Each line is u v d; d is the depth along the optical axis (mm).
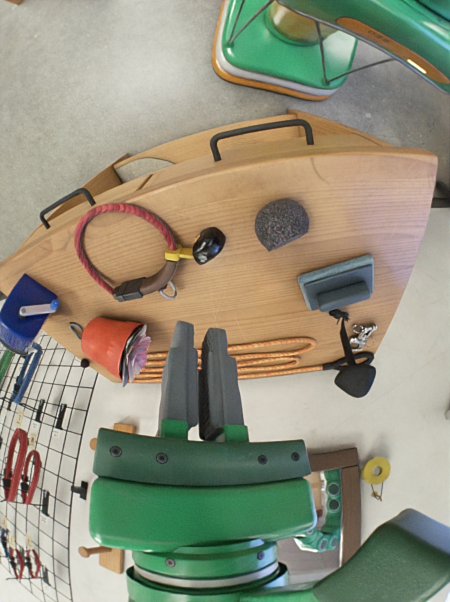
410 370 453
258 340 425
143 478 66
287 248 269
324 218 234
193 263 292
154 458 74
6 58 279
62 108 621
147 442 78
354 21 80
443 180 764
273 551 53
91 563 268
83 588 188
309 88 500
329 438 426
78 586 189
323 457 385
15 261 286
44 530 327
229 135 258
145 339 402
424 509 225
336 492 333
